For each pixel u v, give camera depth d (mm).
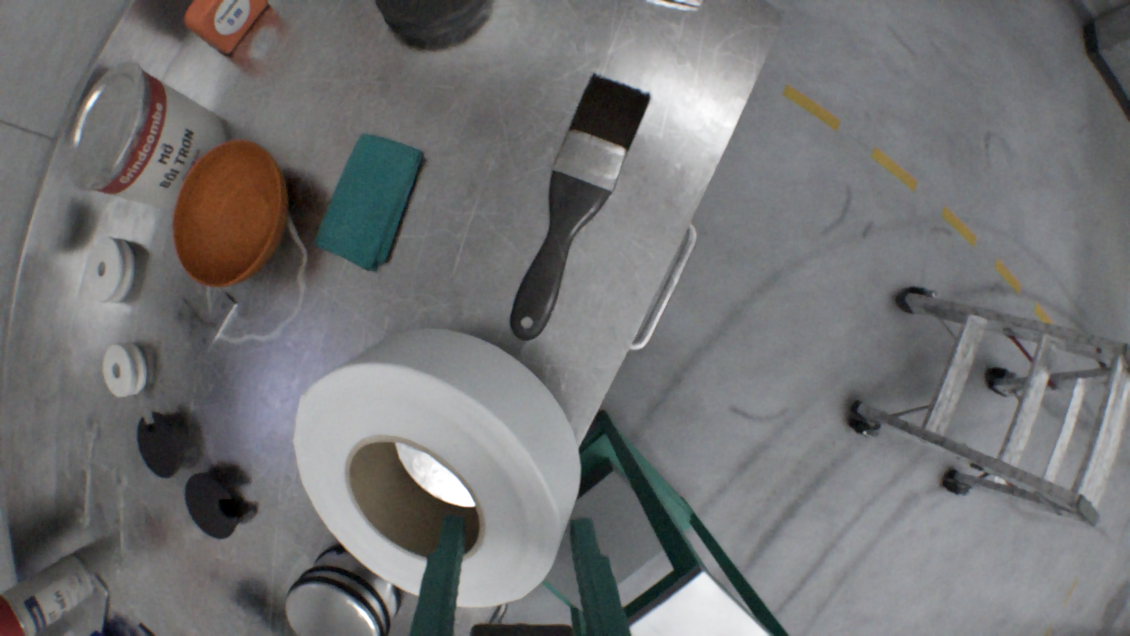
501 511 210
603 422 1169
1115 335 1531
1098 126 1490
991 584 1483
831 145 1318
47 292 270
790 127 1304
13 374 235
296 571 357
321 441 221
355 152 340
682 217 374
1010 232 1406
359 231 344
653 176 371
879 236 1343
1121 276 1529
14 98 170
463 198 360
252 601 353
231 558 350
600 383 374
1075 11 1463
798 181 1312
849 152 1324
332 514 238
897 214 1347
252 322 347
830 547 1371
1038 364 844
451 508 277
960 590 1458
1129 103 1435
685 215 375
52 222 251
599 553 211
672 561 480
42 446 293
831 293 1333
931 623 1451
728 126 375
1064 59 1452
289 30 337
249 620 353
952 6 1359
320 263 351
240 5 297
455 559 196
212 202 318
